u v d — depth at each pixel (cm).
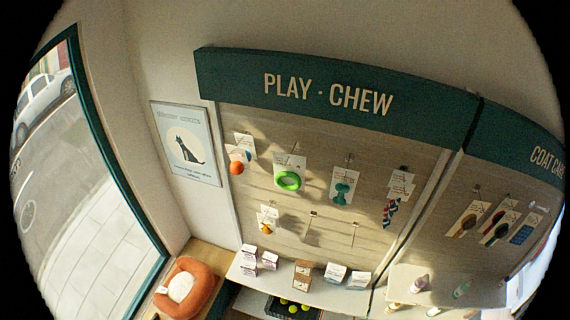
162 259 178.4
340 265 156.4
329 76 74.4
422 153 88.6
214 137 121.0
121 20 89.4
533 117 61.3
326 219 130.2
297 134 101.9
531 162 63.1
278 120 100.4
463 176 87.8
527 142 60.1
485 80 64.4
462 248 113.2
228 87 88.0
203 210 169.6
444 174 89.8
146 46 97.5
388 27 67.3
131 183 130.3
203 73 87.0
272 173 120.7
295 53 77.4
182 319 140.9
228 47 83.2
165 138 131.2
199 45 90.9
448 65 67.4
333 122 93.3
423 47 67.1
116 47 93.6
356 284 148.6
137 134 125.4
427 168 91.8
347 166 95.0
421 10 59.8
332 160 104.7
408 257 131.0
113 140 109.1
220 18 81.3
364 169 102.4
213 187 147.8
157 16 86.0
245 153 103.3
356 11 67.4
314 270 166.9
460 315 132.6
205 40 88.8
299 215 134.9
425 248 121.8
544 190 72.3
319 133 98.4
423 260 129.0
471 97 62.4
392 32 67.9
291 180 108.4
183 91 108.4
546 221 79.6
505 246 101.7
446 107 67.2
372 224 122.1
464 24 56.4
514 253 102.2
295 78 78.3
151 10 84.5
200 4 79.0
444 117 69.4
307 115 85.8
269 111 99.0
